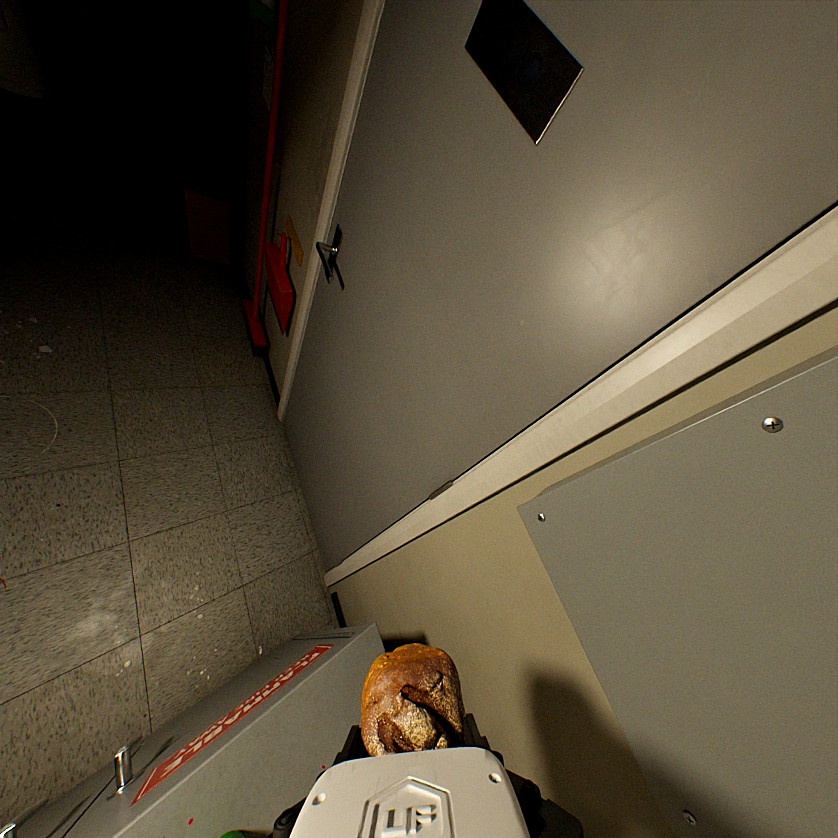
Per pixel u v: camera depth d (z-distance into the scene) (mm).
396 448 705
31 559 841
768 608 203
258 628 1084
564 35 319
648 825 373
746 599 211
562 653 433
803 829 206
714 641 229
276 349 1387
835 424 171
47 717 748
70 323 1143
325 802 111
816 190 214
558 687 447
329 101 703
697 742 247
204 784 338
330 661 466
